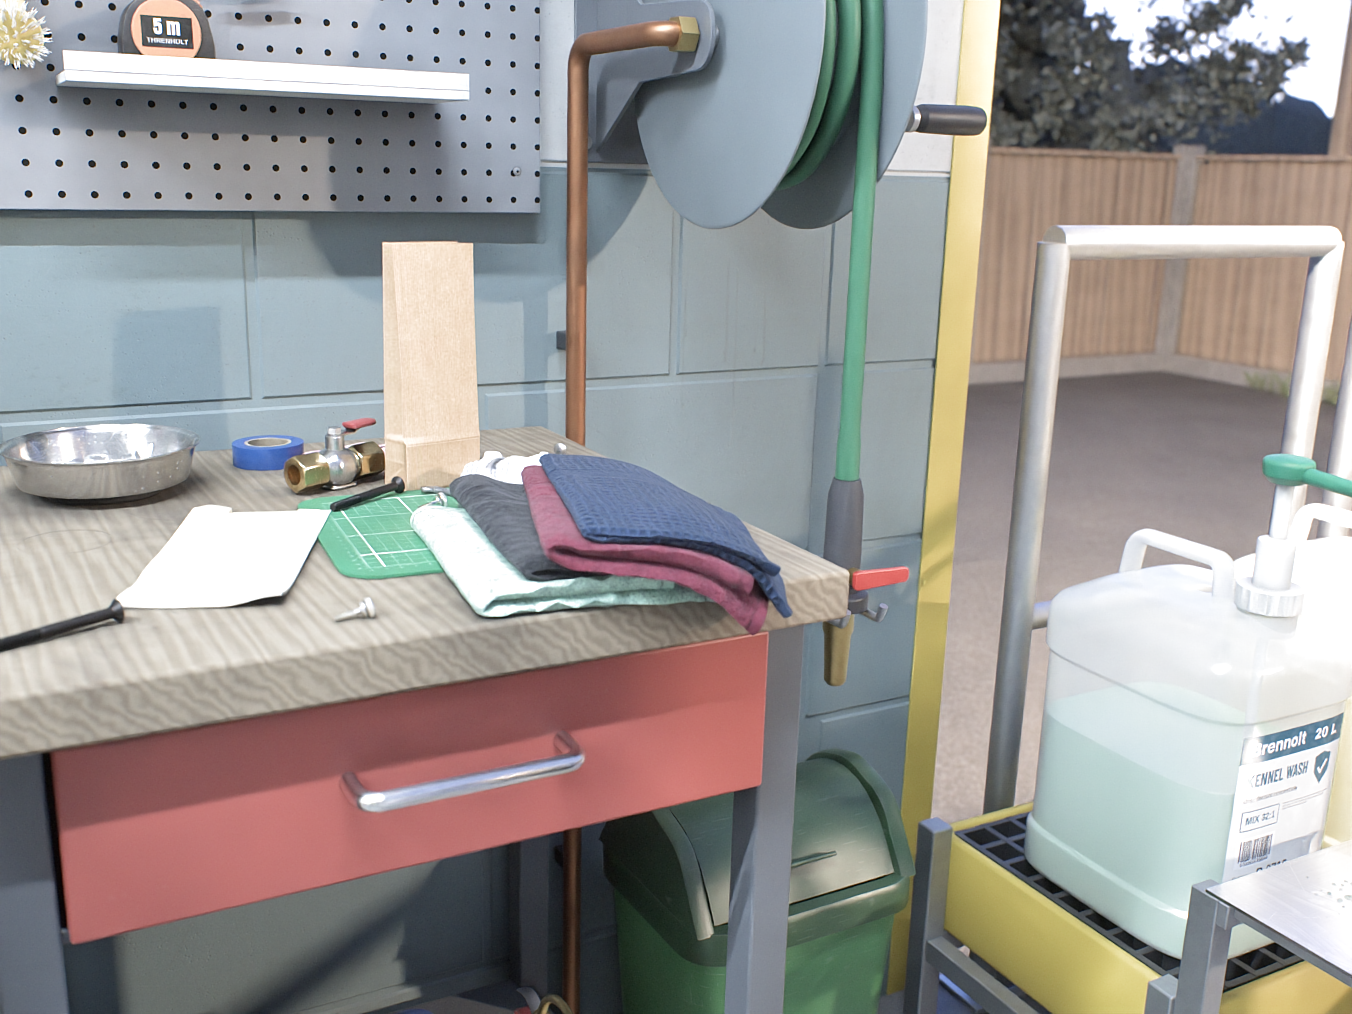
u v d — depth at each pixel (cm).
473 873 147.2
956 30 151.4
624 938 147.4
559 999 116.4
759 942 99.3
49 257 112.3
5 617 77.0
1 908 71.9
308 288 123.3
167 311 117.9
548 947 154.9
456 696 80.6
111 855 72.7
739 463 151.2
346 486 108.9
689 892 130.9
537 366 136.3
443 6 120.7
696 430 147.4
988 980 156.8
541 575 79.7
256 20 113.4
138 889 73.9
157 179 112.7
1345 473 194.0
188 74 103.0
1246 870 137.6
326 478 106.9
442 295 107.3
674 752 89.6
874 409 158.8
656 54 119.9
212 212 117.7
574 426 135.1
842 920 137.4
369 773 79.1
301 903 138.0
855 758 149.1
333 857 79.2
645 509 83.4
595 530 78.7
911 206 154.2
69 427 109.9
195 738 73.4
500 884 149.3
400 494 106.5
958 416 164.9
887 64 109.5
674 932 133.0
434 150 123.4
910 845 179.1
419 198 123.8
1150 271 1151.5
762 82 108.5
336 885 139.5
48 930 73.4
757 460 152.3
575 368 133.5
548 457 95.9
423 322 106.7
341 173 119.9
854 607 118.9
